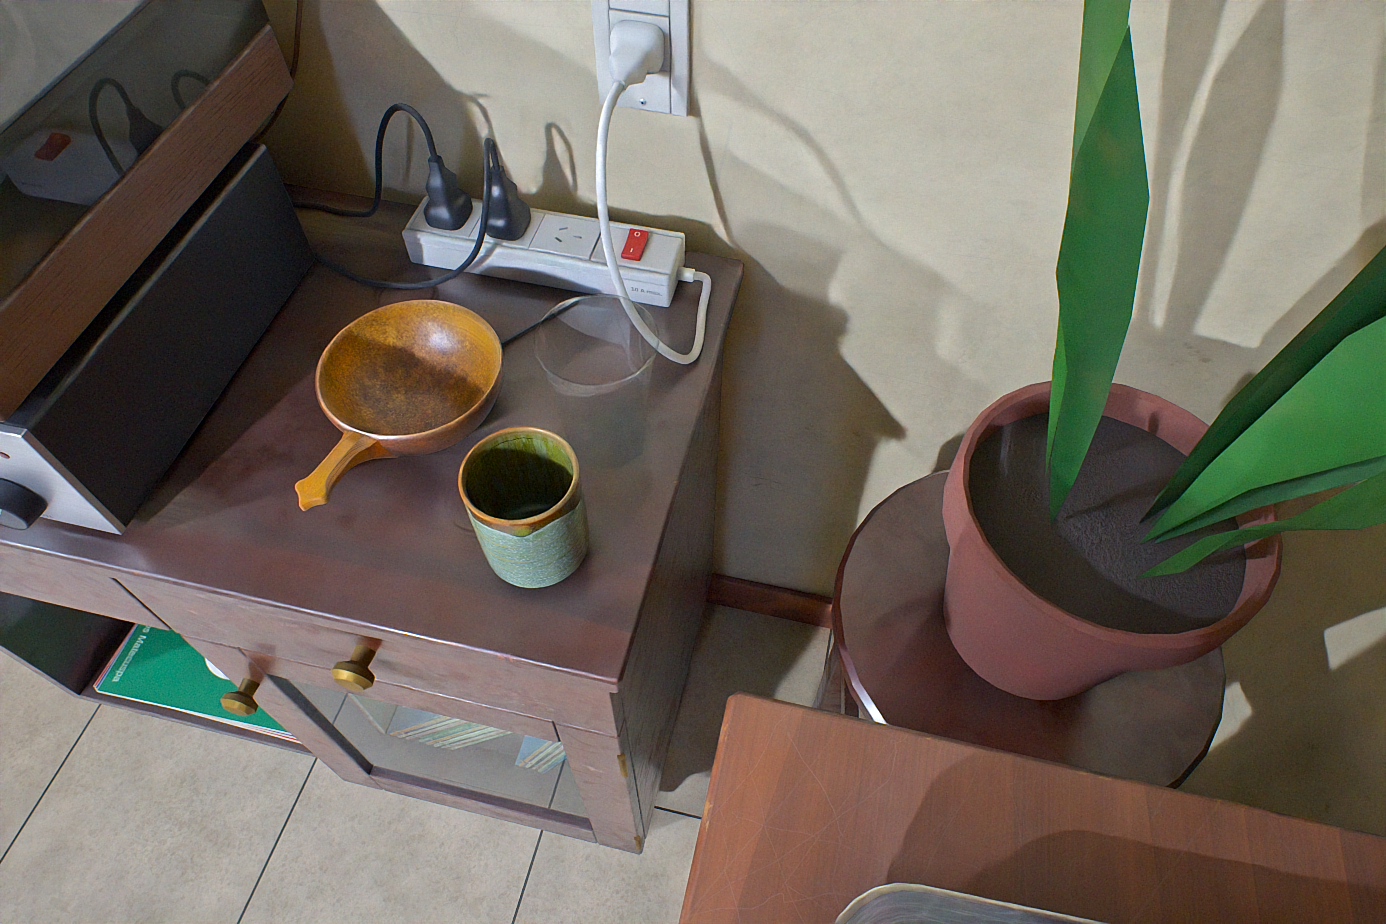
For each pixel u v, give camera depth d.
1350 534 0.789
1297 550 0.866
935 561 0.767
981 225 0.717
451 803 1.061
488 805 1.023
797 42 0.629
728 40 0.639
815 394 0.929
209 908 1.107
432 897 1.117
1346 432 0.443
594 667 0.560
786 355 0.891
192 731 1.233
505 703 0.690
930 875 0.327
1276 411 0.473
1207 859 0.332
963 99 0.635
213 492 0.631
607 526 0.619
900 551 0.772
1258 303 0.717
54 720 1.238
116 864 1.134
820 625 1.332
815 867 0.328
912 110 0.650
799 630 1.333
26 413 0.518
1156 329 0.761
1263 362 0.764
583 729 0.703
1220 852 0.333
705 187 0.748
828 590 1.264
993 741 0.678
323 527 0.616
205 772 1.201
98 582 0.676
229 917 1.101
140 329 0.581
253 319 0.692
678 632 0.973
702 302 0.735
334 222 0.797
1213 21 0.557
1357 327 0.444
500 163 0.776
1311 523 0.431
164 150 0.572
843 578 0.756
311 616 0.582
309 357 0.705
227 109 0.621
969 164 0.675
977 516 0.607
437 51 0.700
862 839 0.334
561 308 0.734
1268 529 0.473
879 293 0.798
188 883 1.122
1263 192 0.641
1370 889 0.327
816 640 1.324
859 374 0.890
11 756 1.209
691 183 0.748
